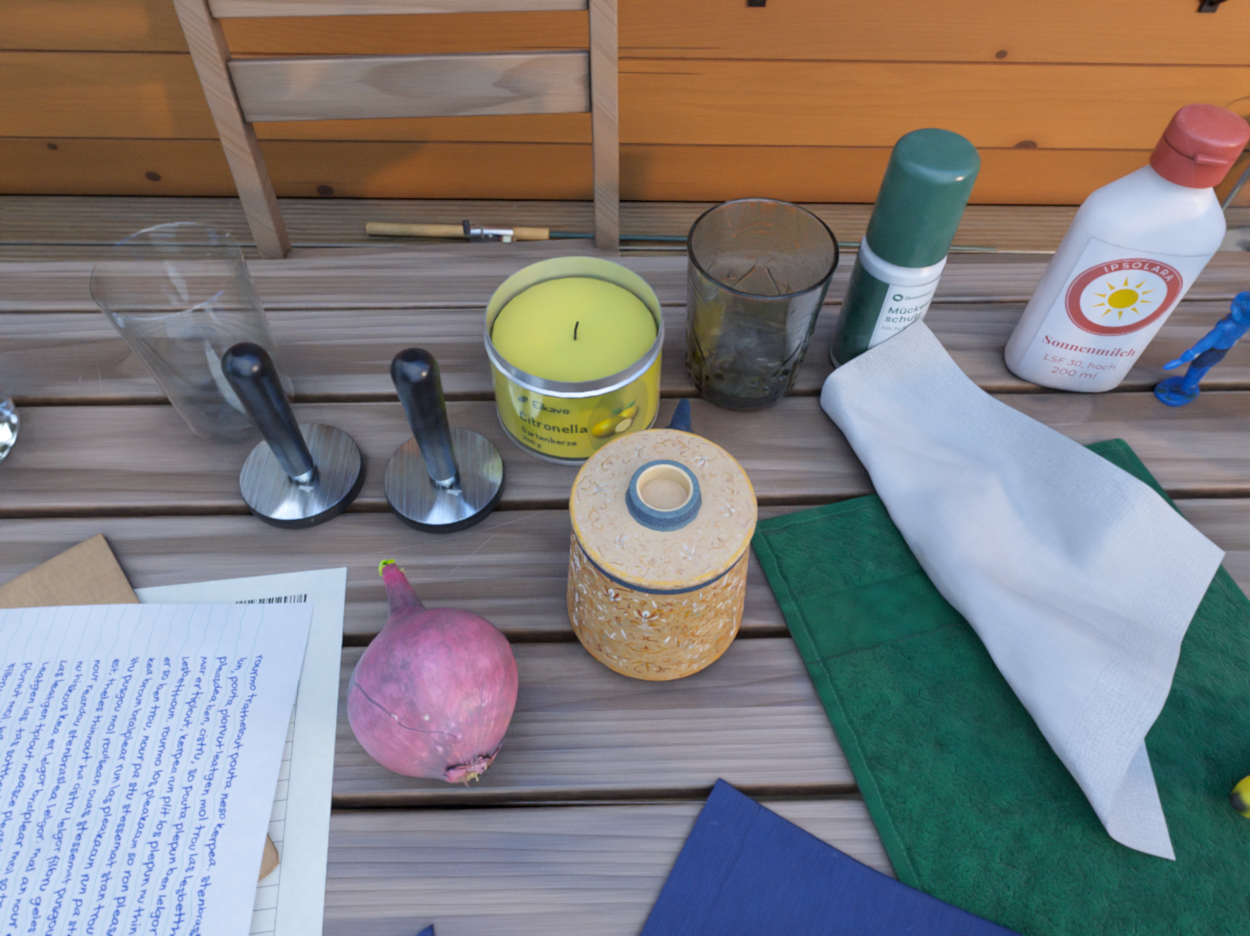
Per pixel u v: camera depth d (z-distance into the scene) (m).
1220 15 1.476
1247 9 1.467
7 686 0.402
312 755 0.392
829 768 0.392
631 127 1.647
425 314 0.556
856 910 0.356
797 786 0.390
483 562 0.451
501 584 0.444
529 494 0.476
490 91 0.894
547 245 1.028
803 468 0.489
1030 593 0.424
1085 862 0.367
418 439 0.433
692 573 0.340
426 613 0.366
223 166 1.715
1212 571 0.441
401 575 0.401
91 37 1.502
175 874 0.355
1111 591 0.439
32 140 1.666
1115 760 0.365
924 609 0.435
